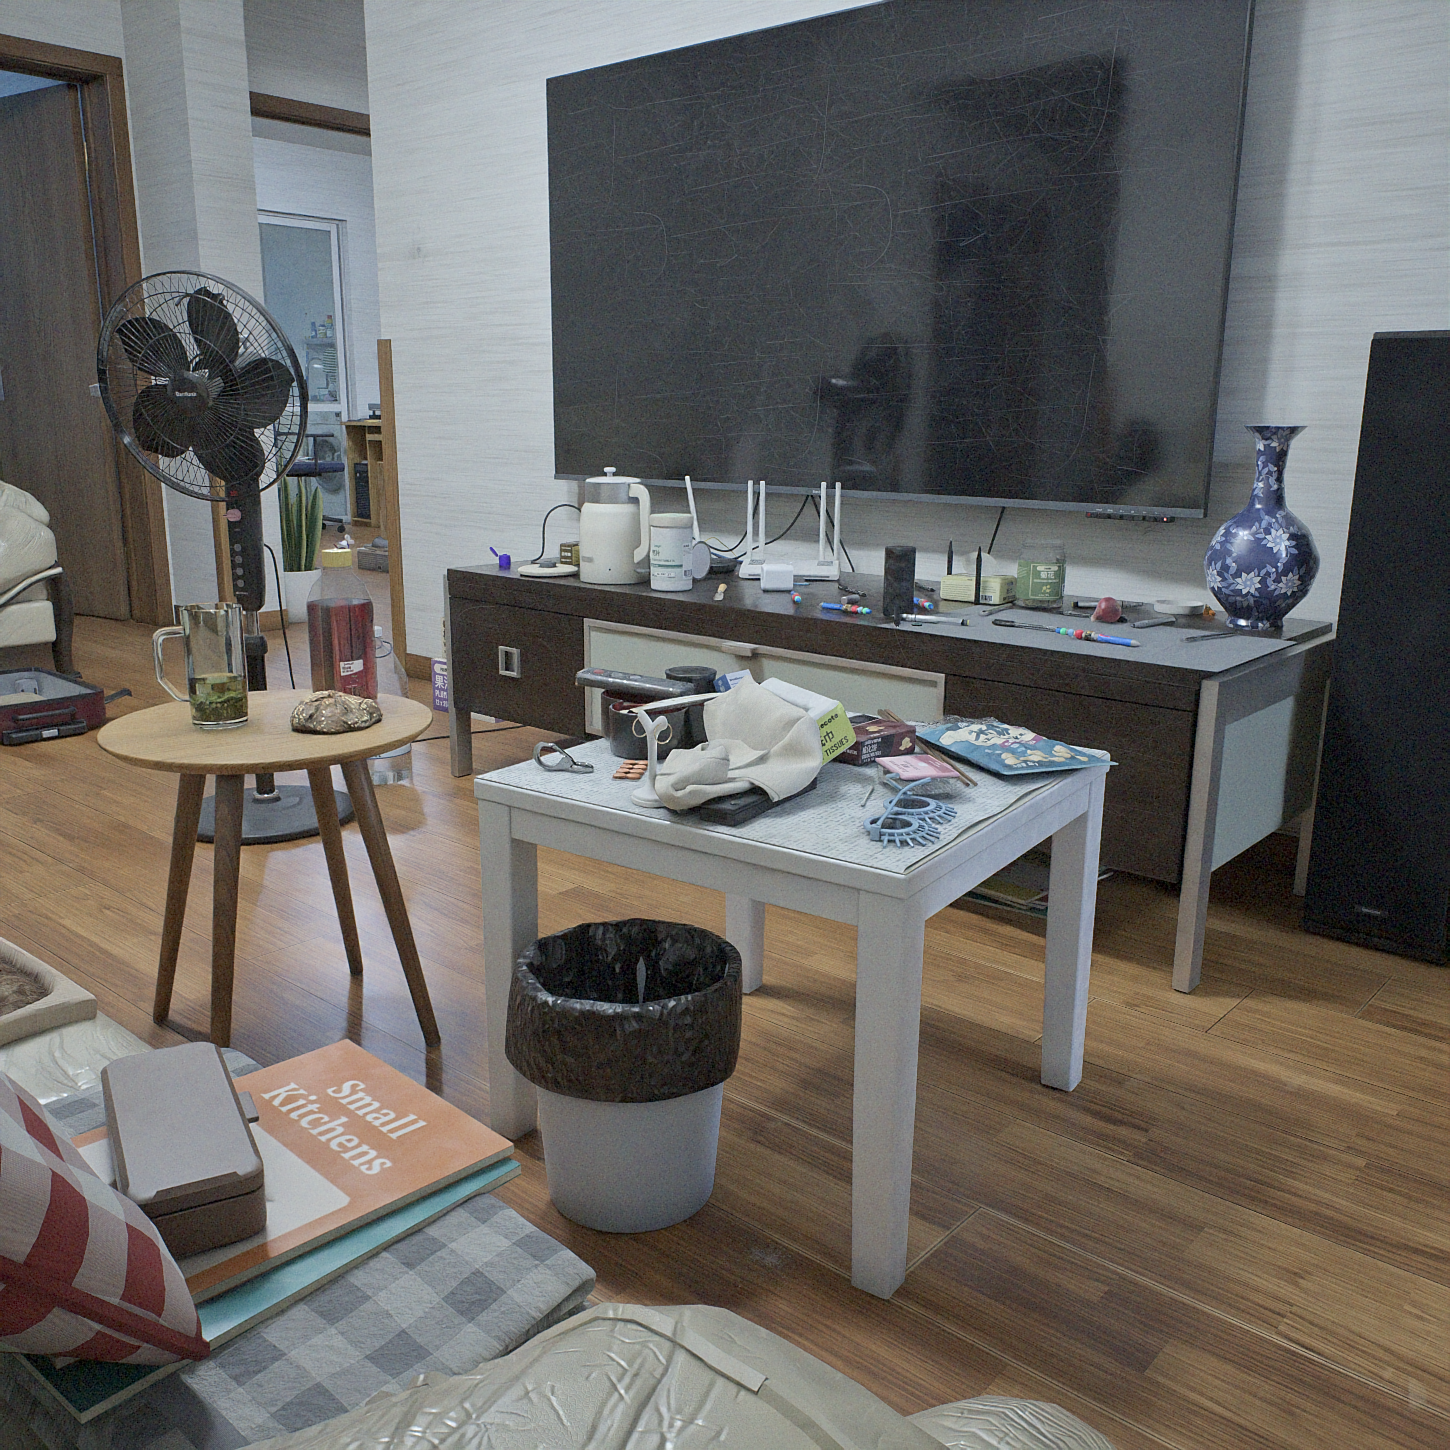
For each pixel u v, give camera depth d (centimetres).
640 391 326.7
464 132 367.2
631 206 318.1
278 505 508.8
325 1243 61.9
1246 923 227.4
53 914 227.2
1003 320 259.3
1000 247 257.0
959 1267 135.4
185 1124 64.0
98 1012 100.1
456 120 368.5
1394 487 201.1
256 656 271.0
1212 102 226.6
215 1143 62.4
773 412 300.6
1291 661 210.4
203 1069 69.4
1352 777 212.6
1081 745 202.6
